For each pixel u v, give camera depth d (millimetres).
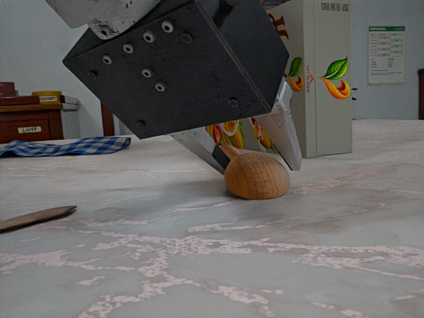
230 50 205
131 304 136
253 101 229
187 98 246
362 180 318
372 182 308
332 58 454
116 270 166
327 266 158
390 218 215
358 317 120
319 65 447
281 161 444
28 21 1680
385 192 274
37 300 143
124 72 244
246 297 137
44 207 288
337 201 257
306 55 438
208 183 342
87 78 261
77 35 1728
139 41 219
